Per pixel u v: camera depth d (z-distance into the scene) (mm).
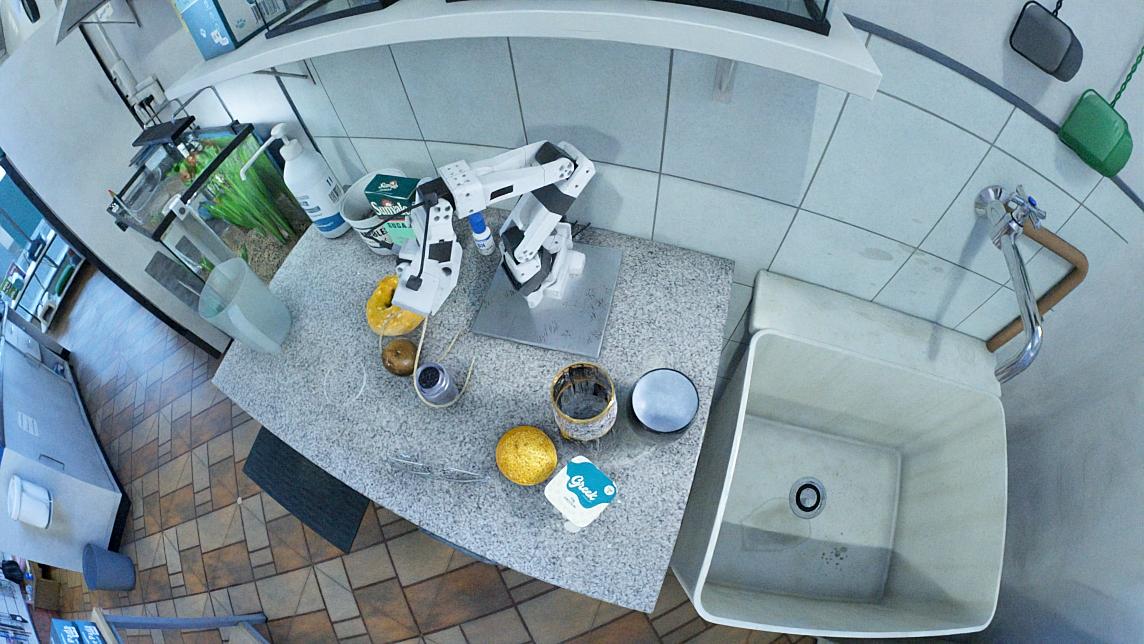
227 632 861
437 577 1085
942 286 471
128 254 916
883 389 554
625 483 455
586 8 183
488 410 512
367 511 1198
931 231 409
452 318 588
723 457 508
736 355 874
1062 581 337
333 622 968
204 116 712
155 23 418
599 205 622
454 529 431
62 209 561
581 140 521
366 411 515
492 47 427
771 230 538
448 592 1058
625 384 521
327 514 1179
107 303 1890
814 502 675
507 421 503
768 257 585
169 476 1203
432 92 514
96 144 638
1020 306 253
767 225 533
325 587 1037
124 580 789
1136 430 270
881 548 601
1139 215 160
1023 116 222
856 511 653
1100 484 344
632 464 467
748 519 678
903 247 454
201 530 1089
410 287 328
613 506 441
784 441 752
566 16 185
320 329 591
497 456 456
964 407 502
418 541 1148
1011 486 689
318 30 242
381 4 233
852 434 716
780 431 764
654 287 597
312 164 571
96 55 503
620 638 970
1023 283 253
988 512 382
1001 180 295
